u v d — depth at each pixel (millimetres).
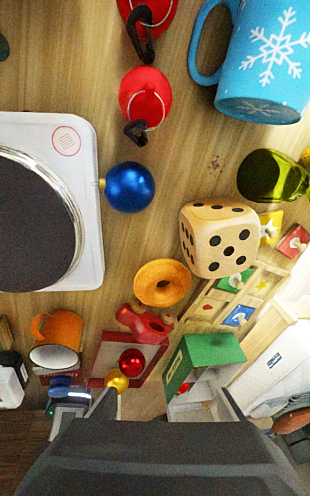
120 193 198
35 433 1651
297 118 177
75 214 216
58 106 195
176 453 66
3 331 325
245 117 227
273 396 1355
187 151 244
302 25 122
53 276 240
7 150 172
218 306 408
